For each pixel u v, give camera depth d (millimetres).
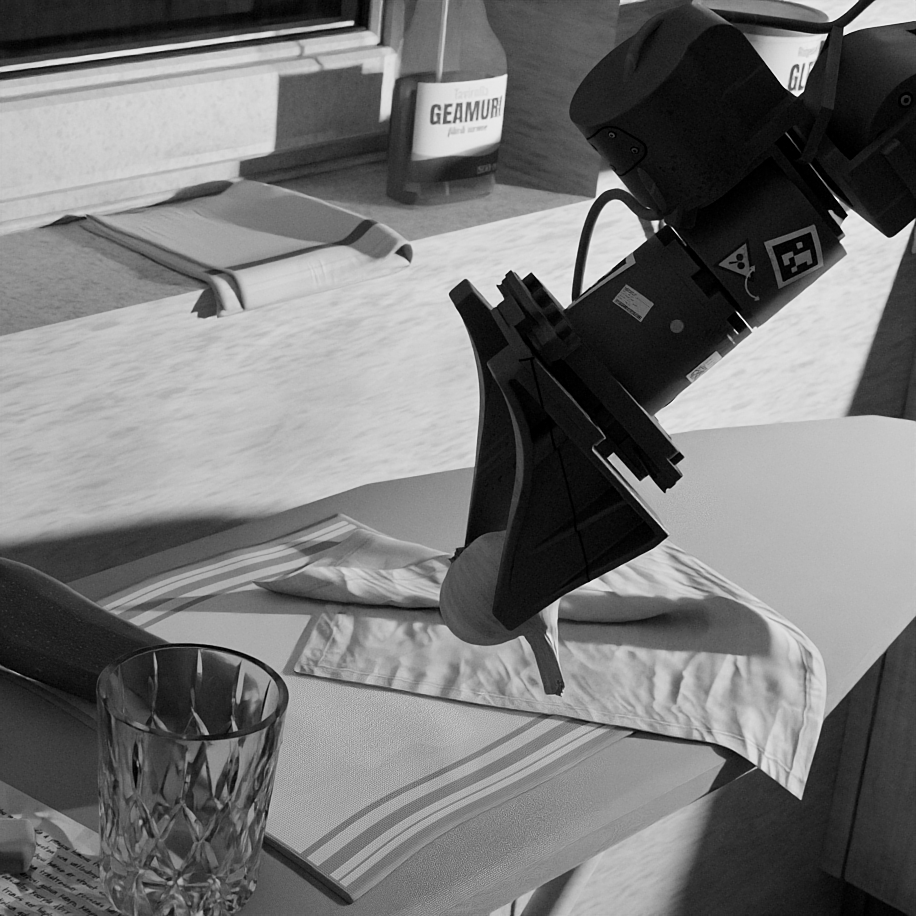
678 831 2196
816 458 1499
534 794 1077
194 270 1495
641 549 894
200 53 1613
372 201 1691
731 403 2001
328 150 1747
